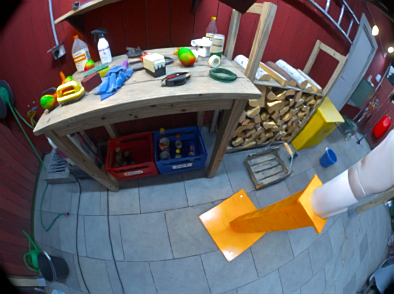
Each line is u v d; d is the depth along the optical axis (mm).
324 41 670
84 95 378
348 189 167
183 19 567
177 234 888
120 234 814
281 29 651
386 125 1179
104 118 413
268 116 954
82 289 382
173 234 885
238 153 1354
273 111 936
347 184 173
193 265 757
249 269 742
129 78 442
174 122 1344
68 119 314
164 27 586
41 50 273
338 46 669
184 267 741
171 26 592
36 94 484
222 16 579
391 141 62
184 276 697
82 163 571
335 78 650
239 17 537
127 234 826
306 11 453
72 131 396
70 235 670
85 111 327
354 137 1994
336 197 199
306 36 670
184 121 1351
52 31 235
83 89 351
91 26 393
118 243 767
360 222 835
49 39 264
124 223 872
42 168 933
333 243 771
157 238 850
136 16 469
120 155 1103
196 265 758
